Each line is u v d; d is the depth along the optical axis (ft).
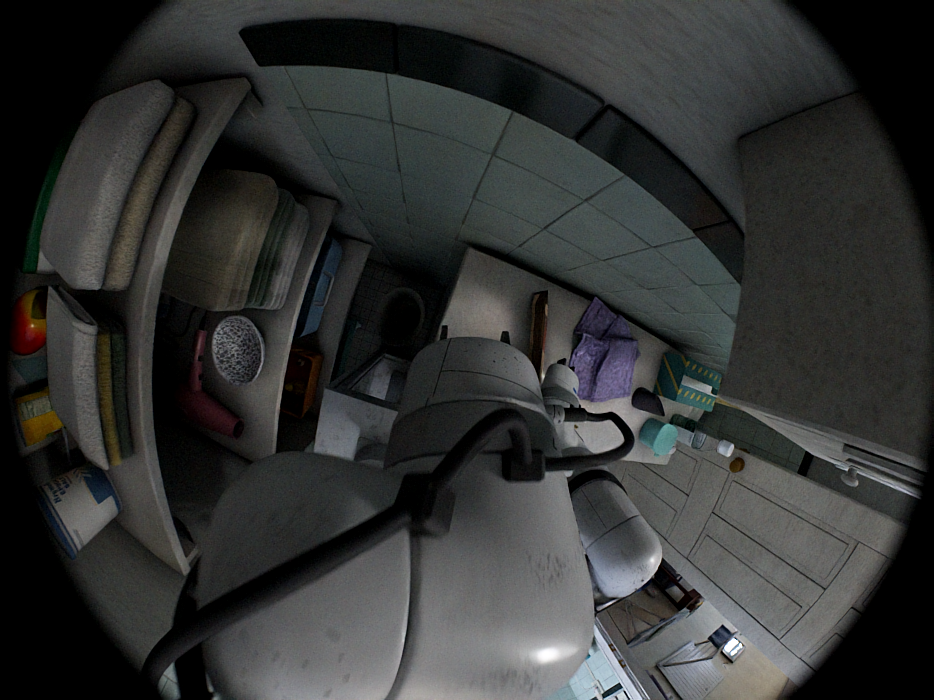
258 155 0.944
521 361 0.442
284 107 0.562
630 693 1.518
